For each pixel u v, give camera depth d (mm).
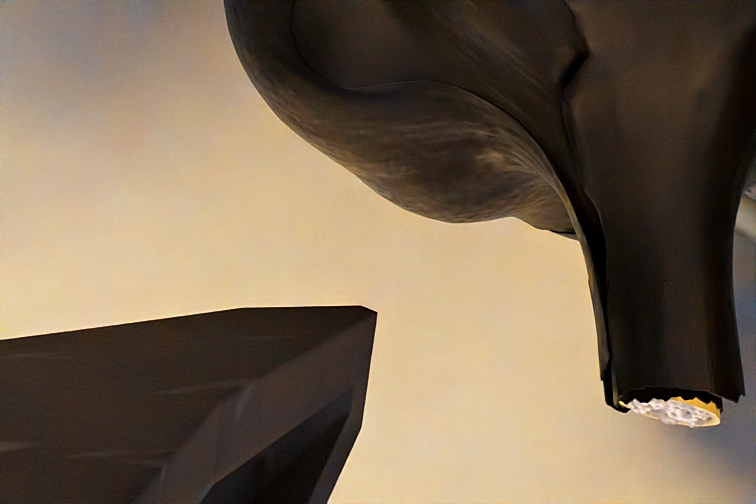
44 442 69
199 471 82
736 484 322
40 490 63
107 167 317
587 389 322
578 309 328
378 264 322
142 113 323
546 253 330
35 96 319
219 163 322
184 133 323
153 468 70
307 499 113
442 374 317
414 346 318
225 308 312
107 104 322
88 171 316
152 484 69
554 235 332
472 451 313
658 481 318
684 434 323
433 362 317
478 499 310
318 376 108
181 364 90
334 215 324
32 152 315
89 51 325
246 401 91
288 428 102
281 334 105
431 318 321
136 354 89
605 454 318
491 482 311
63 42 324
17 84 319
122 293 309
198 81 327
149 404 80
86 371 82
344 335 113
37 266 307
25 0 325
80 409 76
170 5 332
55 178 314
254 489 112
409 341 318
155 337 94
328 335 110
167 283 312
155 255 313
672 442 322
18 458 66
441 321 321
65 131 318
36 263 307
